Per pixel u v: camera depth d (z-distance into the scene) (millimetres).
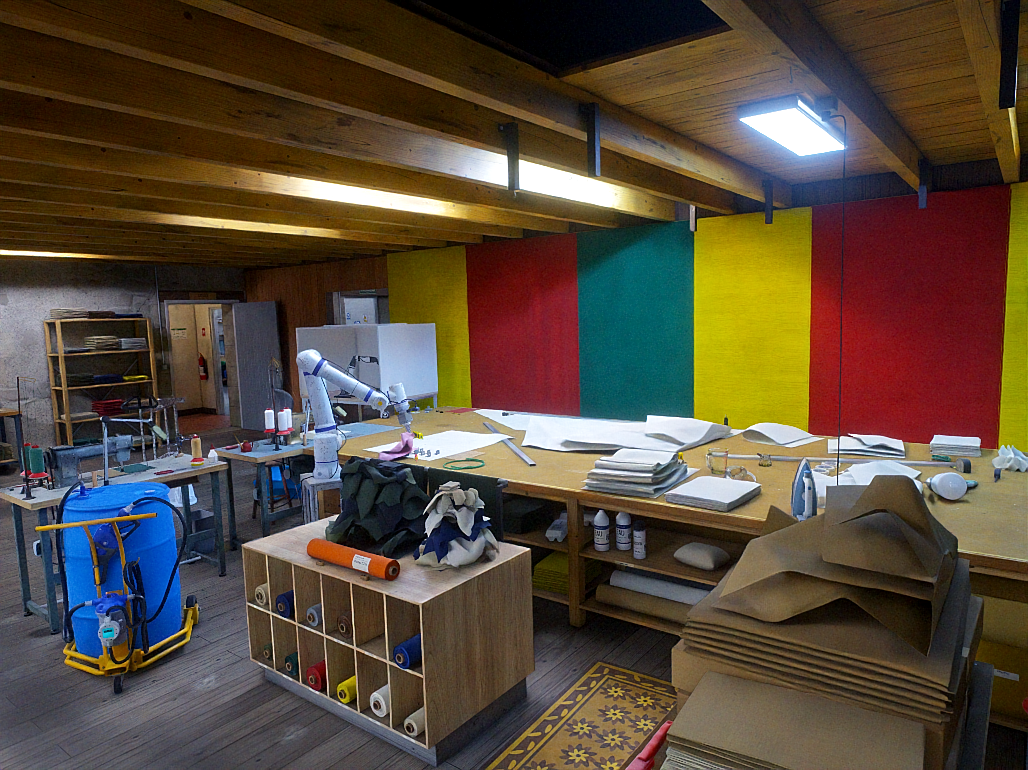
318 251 9216
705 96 3421
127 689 3404
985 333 5279
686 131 4090
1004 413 5249
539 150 3831
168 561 3678
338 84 2725
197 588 4668
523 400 8070
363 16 2198
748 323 6355
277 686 3388
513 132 3557
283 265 10726
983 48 2336
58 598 4571
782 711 1292
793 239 6043
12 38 2370
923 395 5566
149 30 2144
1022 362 5149
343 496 3314
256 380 11121
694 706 1322
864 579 1406
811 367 6069
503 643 3031
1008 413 5233
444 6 12961
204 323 13274
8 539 5882
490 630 2952
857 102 3151
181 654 3746
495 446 5105
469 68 2612
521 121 3688
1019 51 2932
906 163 4362
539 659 3572
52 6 1933
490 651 2958
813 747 1186
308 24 2037
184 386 13352
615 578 3999
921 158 4890
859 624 1452
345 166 4288
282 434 5133
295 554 3187
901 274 5561
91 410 9625
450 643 2747
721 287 6494
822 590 1486
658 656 3565
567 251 7462
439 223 6767
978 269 5253
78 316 9191
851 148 4688
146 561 3550
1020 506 3246
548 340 7737
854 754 1165
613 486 3722
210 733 3019
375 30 2240
